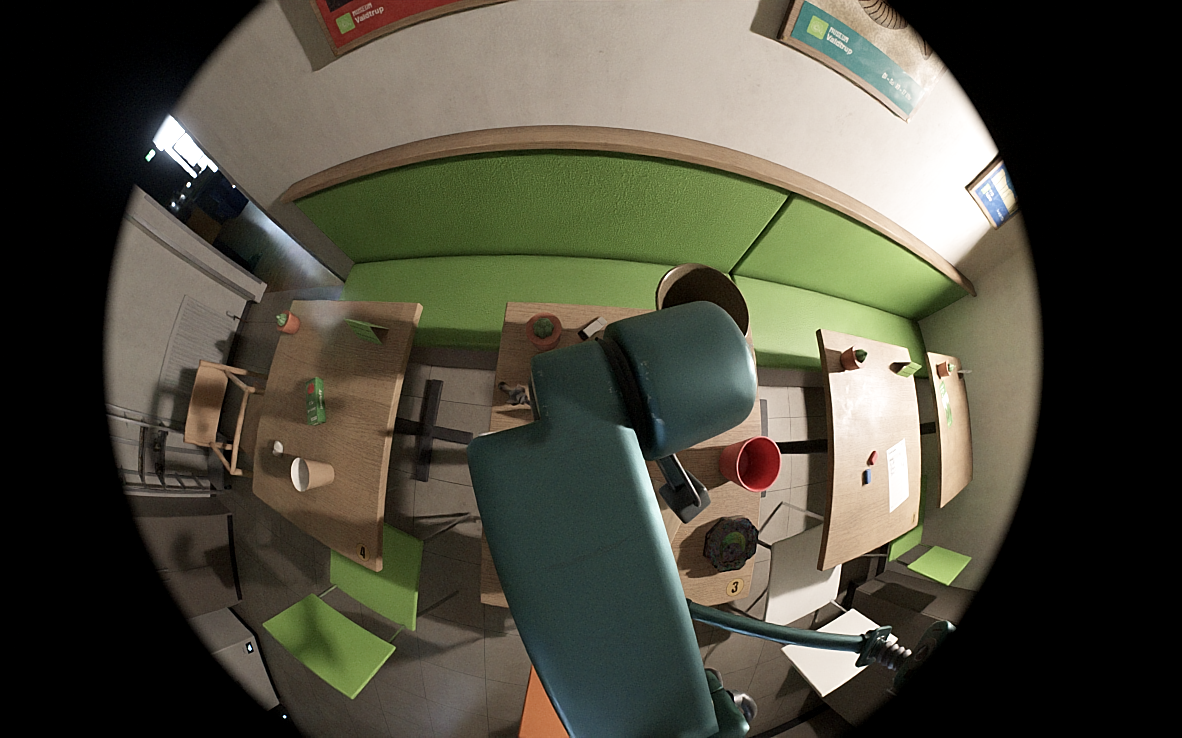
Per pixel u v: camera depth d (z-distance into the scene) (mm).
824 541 424
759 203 622
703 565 430
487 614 941
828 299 940
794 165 511
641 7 249
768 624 203
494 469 63
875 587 657
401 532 691
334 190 606
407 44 292
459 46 327
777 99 359
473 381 1309
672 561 54
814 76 264
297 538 977
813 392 1264
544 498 61
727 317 73
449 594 968
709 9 220
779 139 457
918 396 904
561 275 957
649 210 738
